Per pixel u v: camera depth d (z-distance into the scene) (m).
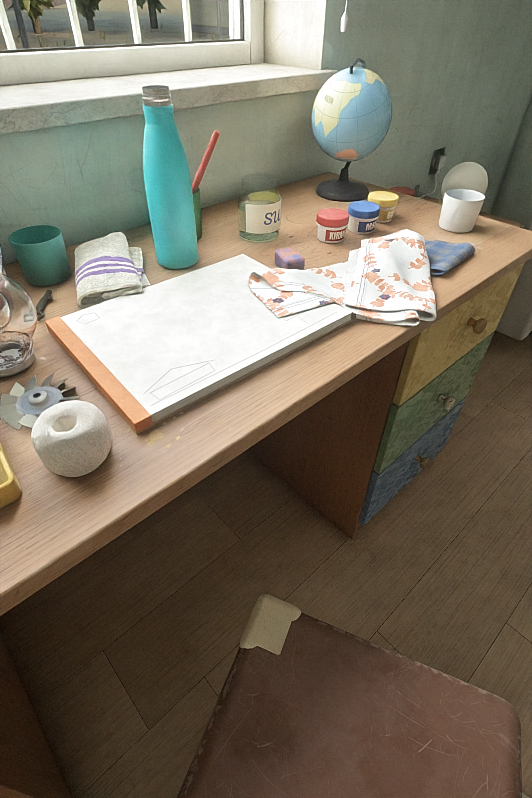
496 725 0.530
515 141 1.848
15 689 0.840
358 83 0.851
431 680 0.565
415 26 1.124
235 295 0.642
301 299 0.630
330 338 0.590
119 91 0.739
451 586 1.077
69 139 0.723
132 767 0.818
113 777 0.807
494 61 1.445
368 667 0.575
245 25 1.034
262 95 0.891
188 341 0.555
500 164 1.861
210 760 0.504
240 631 0.996
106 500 0.397
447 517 1.221
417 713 0.538
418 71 1.217
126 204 0.843
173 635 0.988
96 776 0.808
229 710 0.539
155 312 0.605
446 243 0.805
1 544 0.364
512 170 1.910
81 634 0.988
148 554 1.132
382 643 0.980
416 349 0.730
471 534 1.182
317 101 0.901
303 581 1.083
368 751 0.510
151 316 0.598
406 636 0.991
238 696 0.549
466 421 1.501
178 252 0.713
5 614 1.019
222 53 1.013
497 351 1.804
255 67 1.019
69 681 0.920
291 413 0.501
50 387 0.501
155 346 0.546
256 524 1.199
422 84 1.257
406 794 0.483
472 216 0.840
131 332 0.569
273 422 0.483
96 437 0.399
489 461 1.371
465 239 0.841
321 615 1.023
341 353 0.565
